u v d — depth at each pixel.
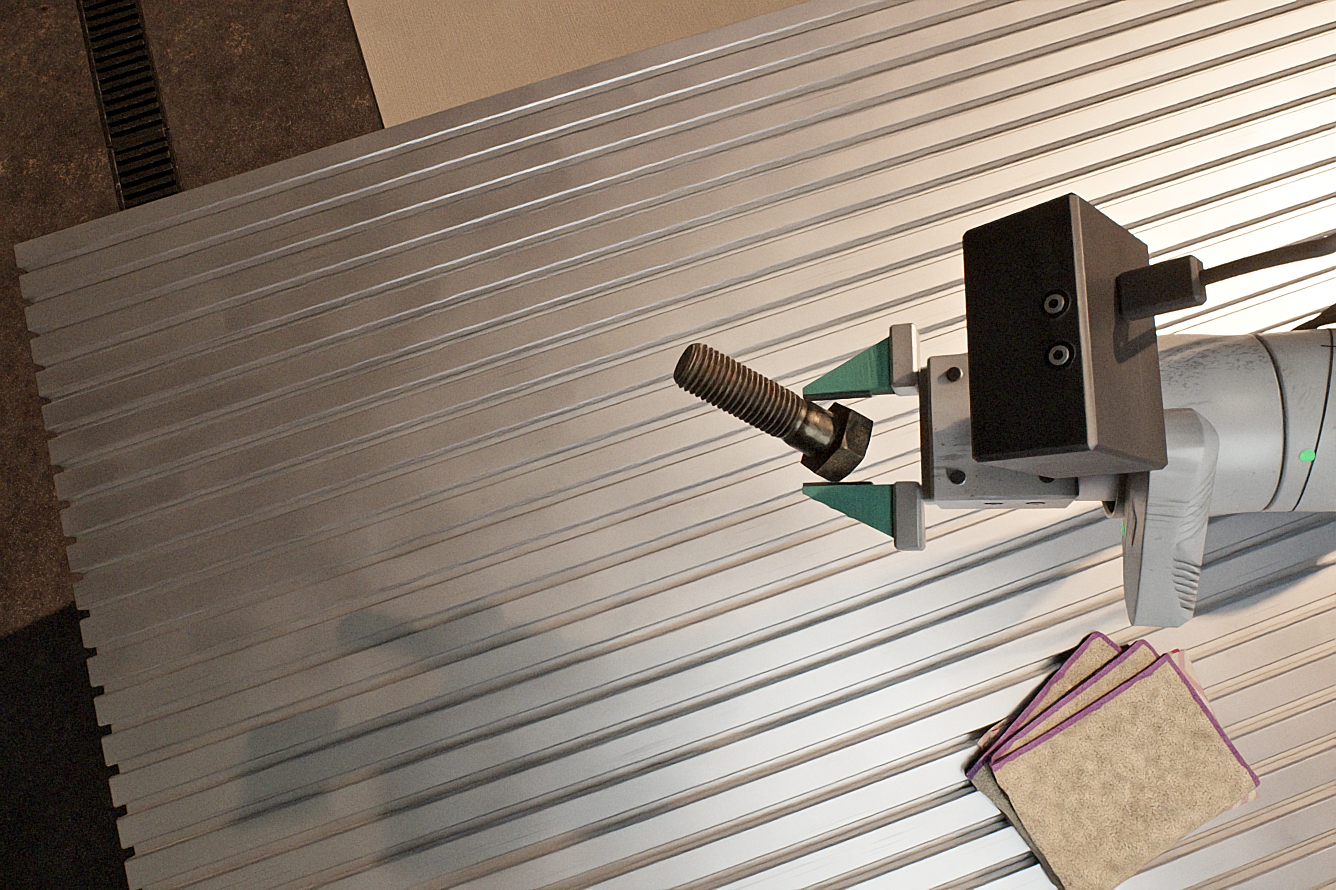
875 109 0.648
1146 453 0.187
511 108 0.651
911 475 0.586
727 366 0.335
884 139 0.643
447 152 0.643
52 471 1.511
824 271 0.619
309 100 1.673
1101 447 0.172
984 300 0.197
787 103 0.650
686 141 0.643
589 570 0.585
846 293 0.615
